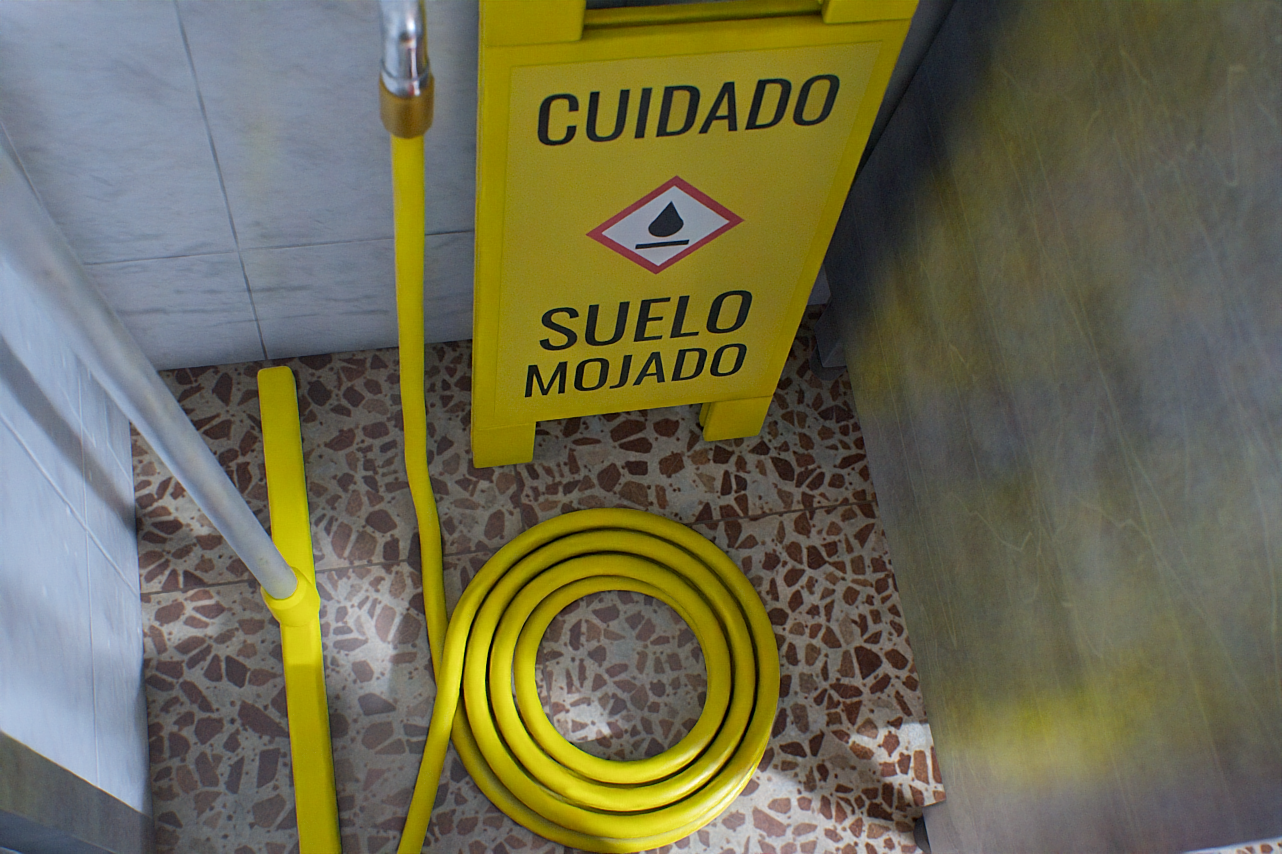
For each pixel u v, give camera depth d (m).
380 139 0.964
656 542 1.224
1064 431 0.822
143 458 1.223
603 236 0.992
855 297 1.131
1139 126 0.713
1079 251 0.783
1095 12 0.741
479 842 1.158
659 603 1.241
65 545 0.921
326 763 1.117
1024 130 0.829
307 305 1.179
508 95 0.855
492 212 0.948
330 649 1.192
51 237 0.559
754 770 1.193
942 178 0.946
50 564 0.873
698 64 0.861
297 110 0.917
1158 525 0.737
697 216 0.992
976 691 0.988
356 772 1.163
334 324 1.222
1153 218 0.710
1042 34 0.797
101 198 0.976
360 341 1.263
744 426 1.277
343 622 1.200
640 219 0.983
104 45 0.826
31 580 0.821
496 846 1.159
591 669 1.215
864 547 1.282
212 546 1.207
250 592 1.198
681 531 1.230
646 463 1.281
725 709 1.190
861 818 1.205
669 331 1.115
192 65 0.856
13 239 0.540
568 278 1.028
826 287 1.322
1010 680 0.932
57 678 0.858
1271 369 0.634
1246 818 0.693
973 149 0.896
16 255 0.551
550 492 1.261
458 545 1.234
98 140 0.912
